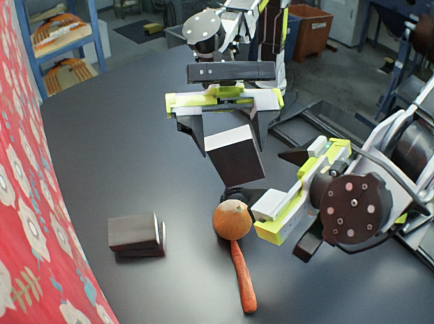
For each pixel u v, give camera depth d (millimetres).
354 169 250
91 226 589
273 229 289
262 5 473
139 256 542
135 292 485
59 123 870
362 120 1968
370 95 2427
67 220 555
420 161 212
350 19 3019
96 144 786
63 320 201
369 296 459
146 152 758
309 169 319
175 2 2769
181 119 404
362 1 2826
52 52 1117
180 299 480
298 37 2574
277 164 723
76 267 395
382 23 3159
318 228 342
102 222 598
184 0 2684
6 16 547
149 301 474
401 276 478
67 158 746
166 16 2991
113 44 3368
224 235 528
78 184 677
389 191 216
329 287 485
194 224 600
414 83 1815
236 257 524
